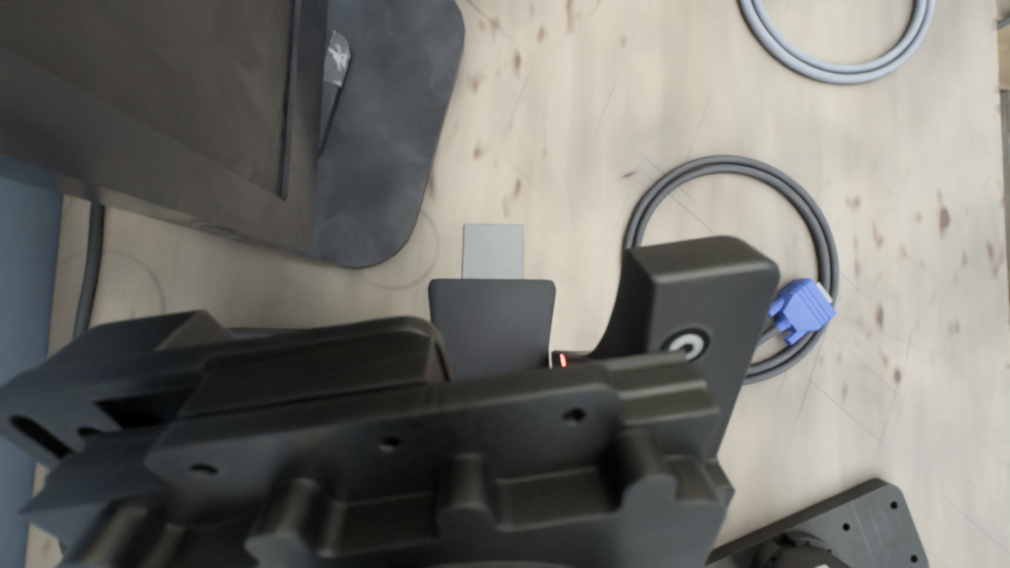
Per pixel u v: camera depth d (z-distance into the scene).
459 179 0.261
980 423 0.283
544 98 0.270
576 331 0.262
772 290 0.056
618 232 0.268
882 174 0.287
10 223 0.219
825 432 0.272
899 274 0.284
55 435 0.051
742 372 0.066
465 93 0.265
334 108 0.244
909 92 0.293
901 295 0.283
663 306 0.056
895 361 0.280
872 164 0.287
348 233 0.244
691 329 0.058
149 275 0.242
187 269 0.244
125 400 0.051
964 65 0.298
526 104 0.268
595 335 0.263
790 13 0.289
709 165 0.277
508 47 0.270
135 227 0.243
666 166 0.274
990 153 0.296
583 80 0.273
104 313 0.239
